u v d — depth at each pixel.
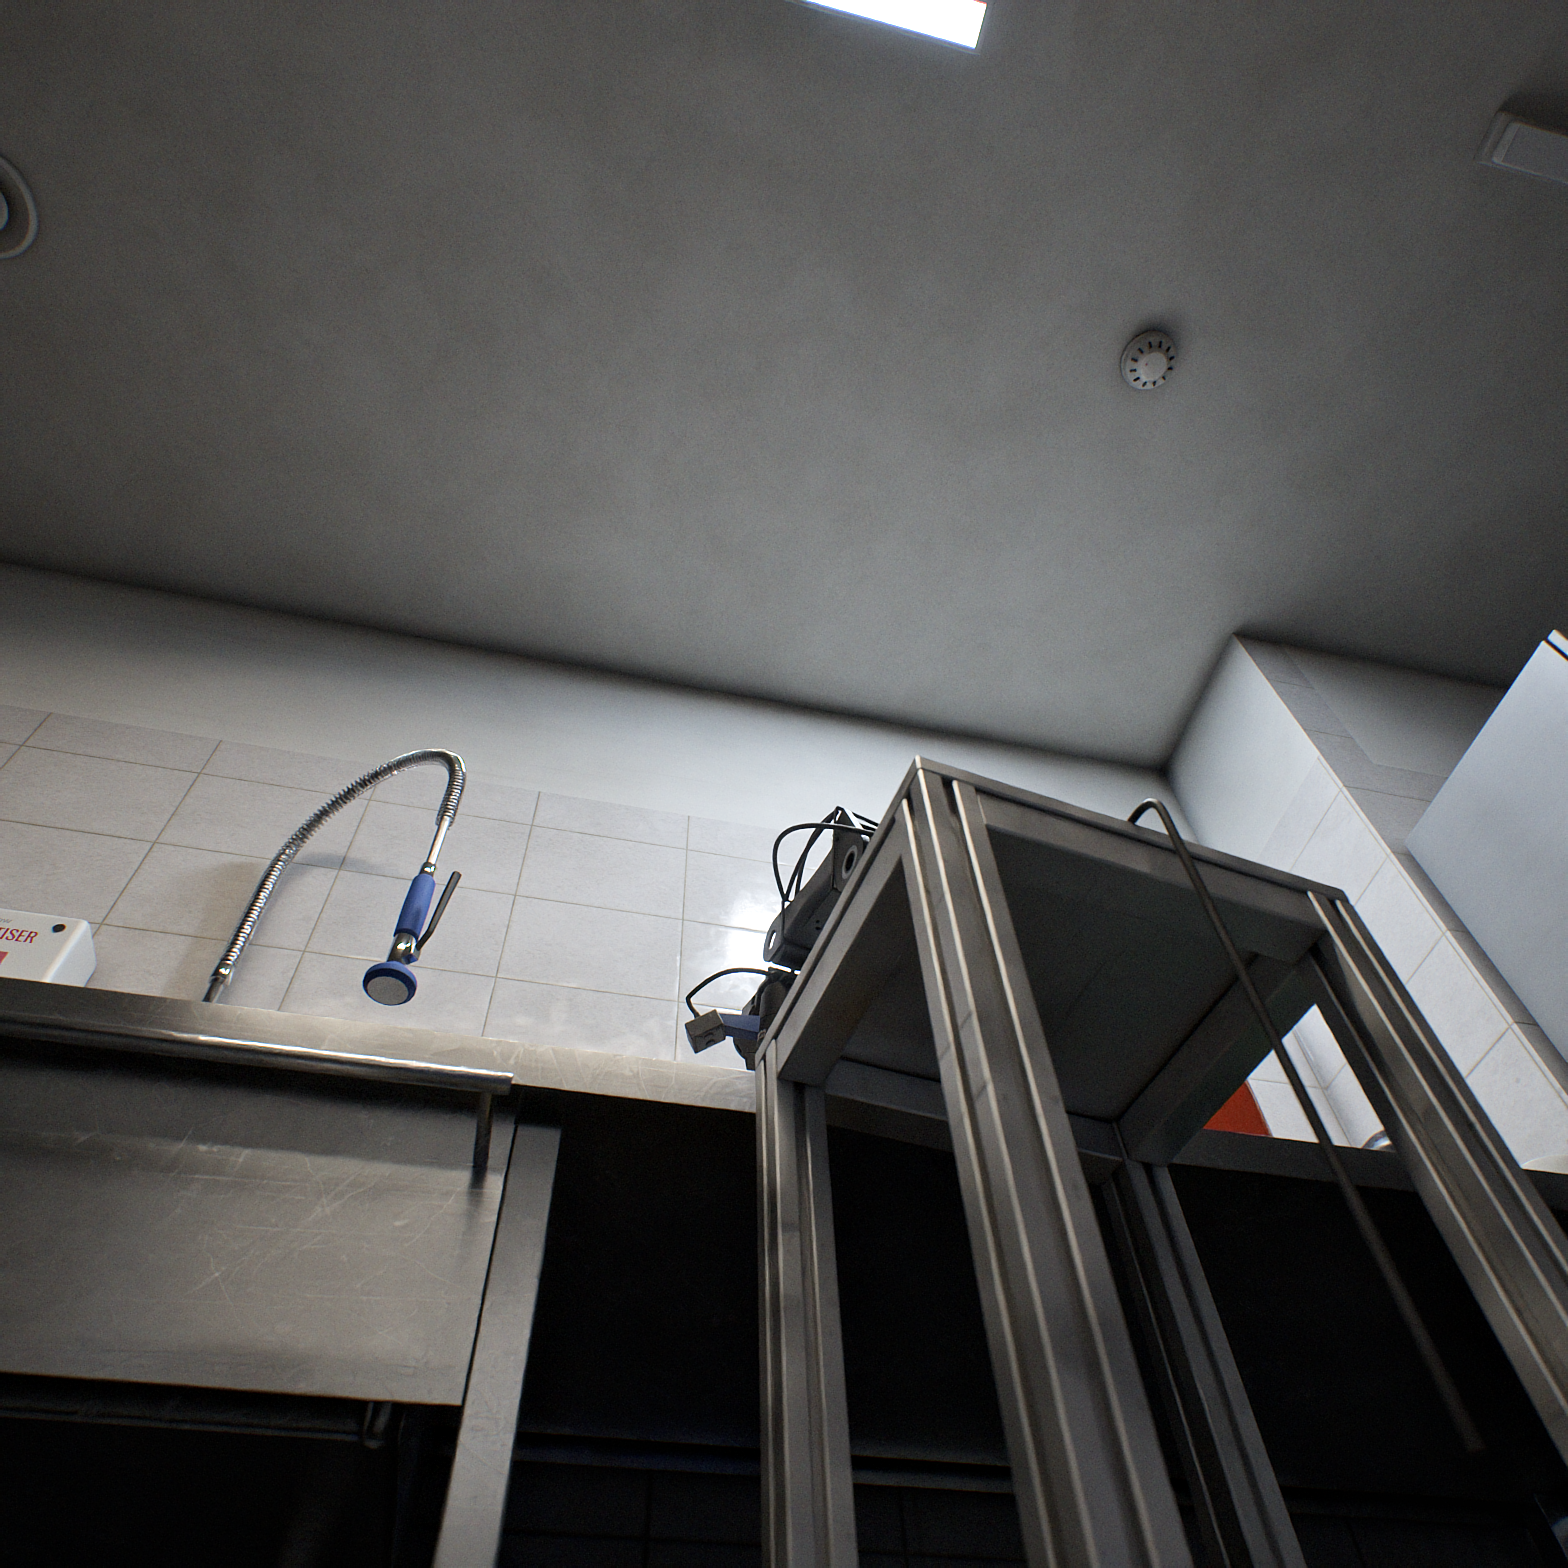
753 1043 1.387
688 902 2.100
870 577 2.557
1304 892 0.793
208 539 2.455
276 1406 0.797
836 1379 0.668
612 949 1.961
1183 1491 1.416
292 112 1.999
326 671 2.420
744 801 2.389
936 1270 1.116
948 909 0.616
